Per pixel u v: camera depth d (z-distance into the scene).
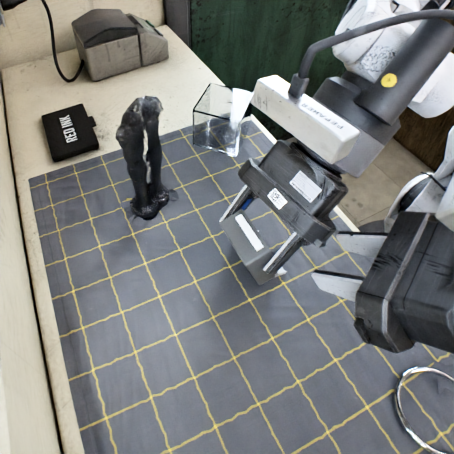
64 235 0.515
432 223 0.274
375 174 1.666
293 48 1.222
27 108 0.742
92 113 0.714
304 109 0.285
